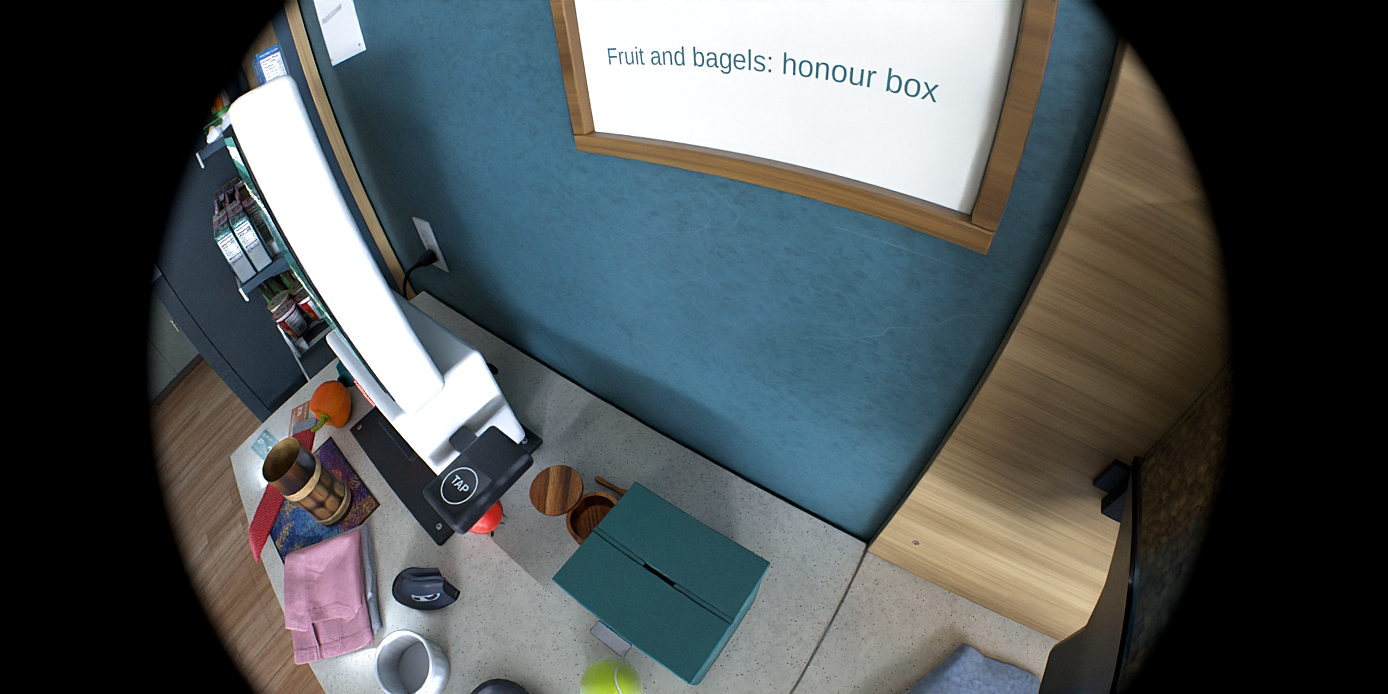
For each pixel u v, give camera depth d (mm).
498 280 667
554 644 447
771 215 310
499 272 646
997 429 281
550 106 358
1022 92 152
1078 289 189
